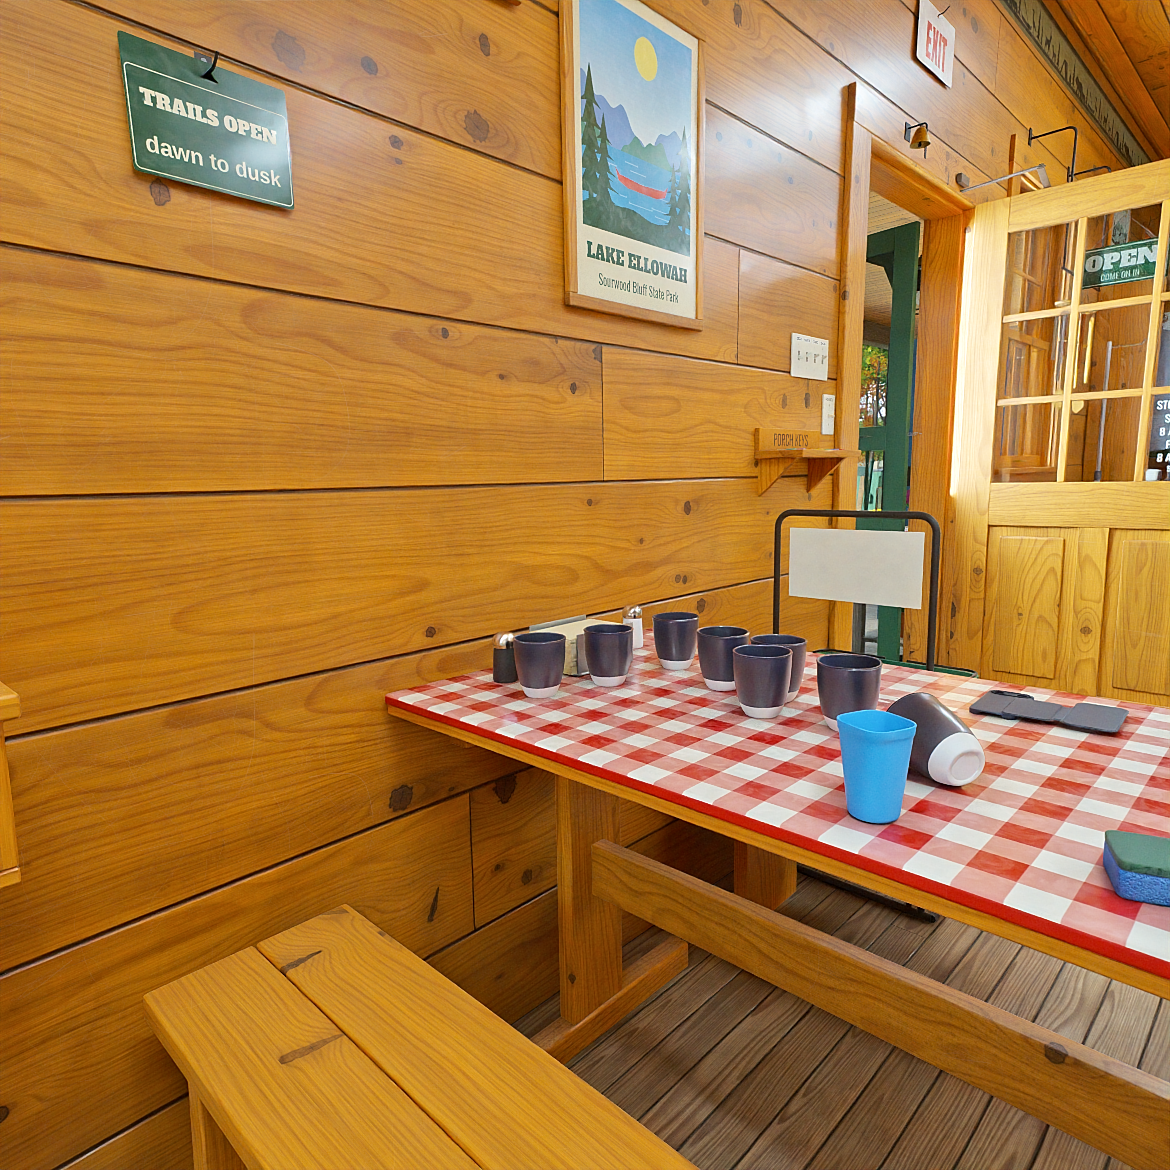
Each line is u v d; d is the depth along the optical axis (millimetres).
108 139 951
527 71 1397
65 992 998
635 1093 1400
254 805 1149
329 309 1166
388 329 1239
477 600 1417
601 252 1551
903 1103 1375
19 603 925
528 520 1490
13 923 951
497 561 1443
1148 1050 1501
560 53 1438
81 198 936
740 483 2014
